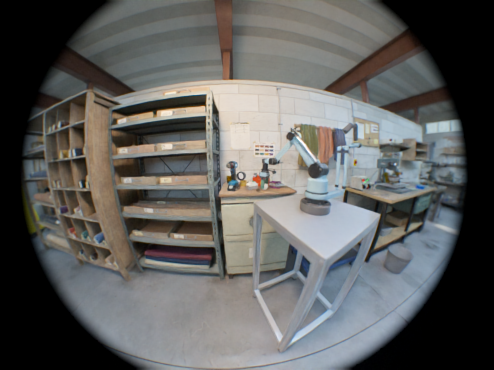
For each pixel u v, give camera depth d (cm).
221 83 114.8
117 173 92.8
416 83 109.6
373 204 157.6
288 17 81.0
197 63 156.0
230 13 65.0
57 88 93.8
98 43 69.2
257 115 124.3
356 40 87.8
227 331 53.9
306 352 36.4
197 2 63.5
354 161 135.4
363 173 146.1
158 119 77.2
